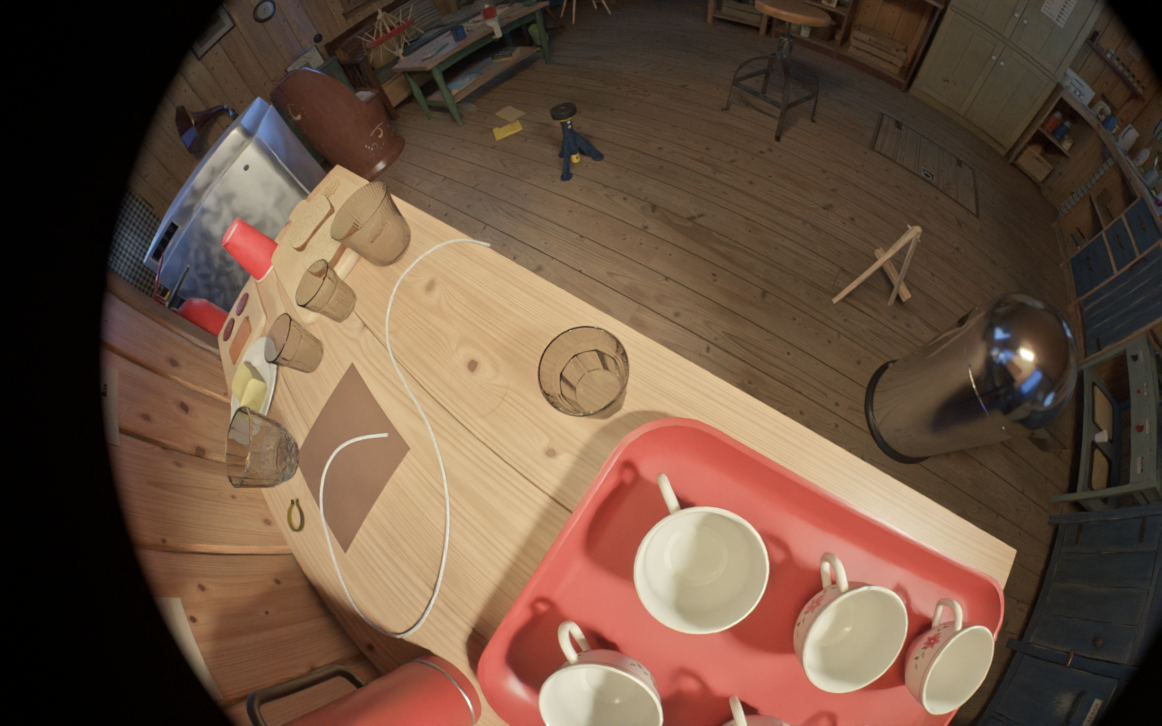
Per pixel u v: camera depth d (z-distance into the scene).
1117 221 0.790
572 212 1.357
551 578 0.223
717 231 1.313
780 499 0.255
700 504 0.258
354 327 0.318
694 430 0.256
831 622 0.212
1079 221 1.254
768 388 1.094
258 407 0.269
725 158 1.475
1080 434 0.967
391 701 0.118
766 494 0.258
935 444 0.790
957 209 1.431
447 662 0.198
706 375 0.296
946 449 0.780
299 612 0.164
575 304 0.321
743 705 0.193
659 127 1.568
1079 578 0.525
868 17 1.788
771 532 0.249
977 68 1.343
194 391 0.205
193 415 0.181
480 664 0.184
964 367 0.620
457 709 0.157
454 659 0.203
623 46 2.009
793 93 1.746
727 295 1.211
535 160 1.495
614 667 0.166
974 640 0.164
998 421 0.549
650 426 0.254
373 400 0.285
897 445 0.946
